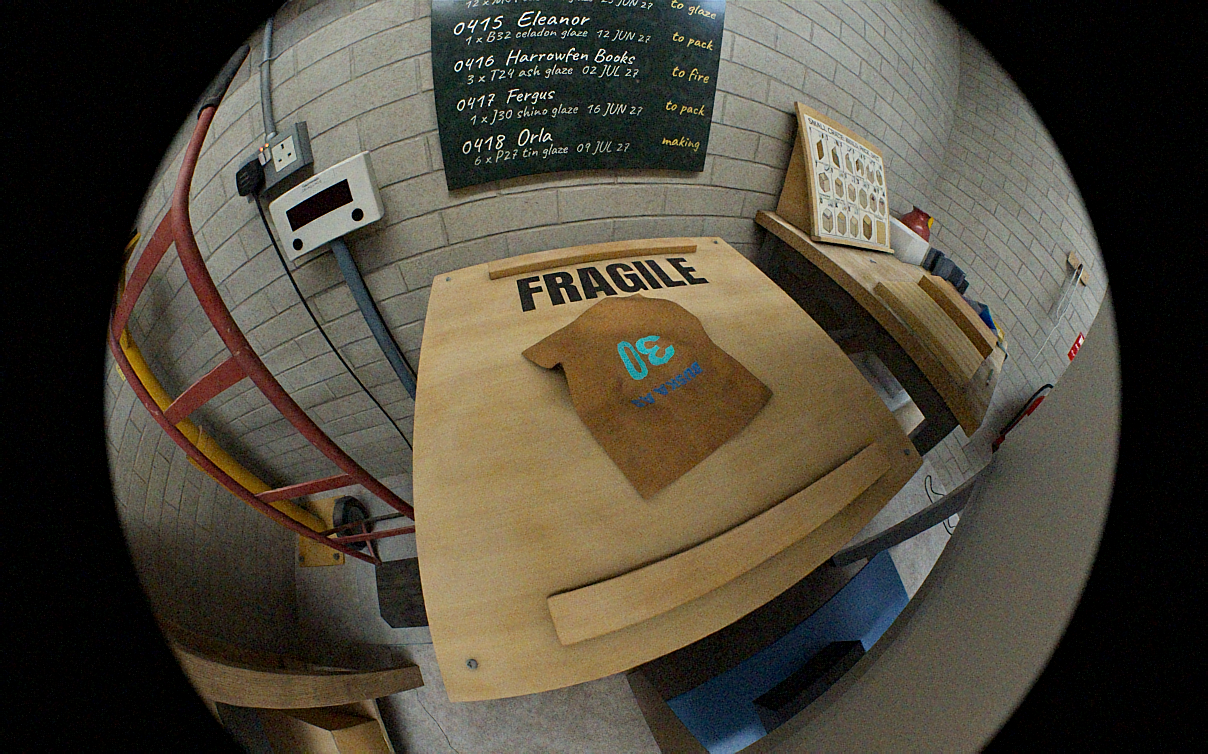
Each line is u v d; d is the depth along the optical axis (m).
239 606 0.275
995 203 0.364
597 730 0.526
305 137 0.194
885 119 0.423
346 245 0.356
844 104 0.404
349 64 0.147
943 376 0.318
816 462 0.295
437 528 0.237
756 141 0.494
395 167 0.340
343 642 0.546
